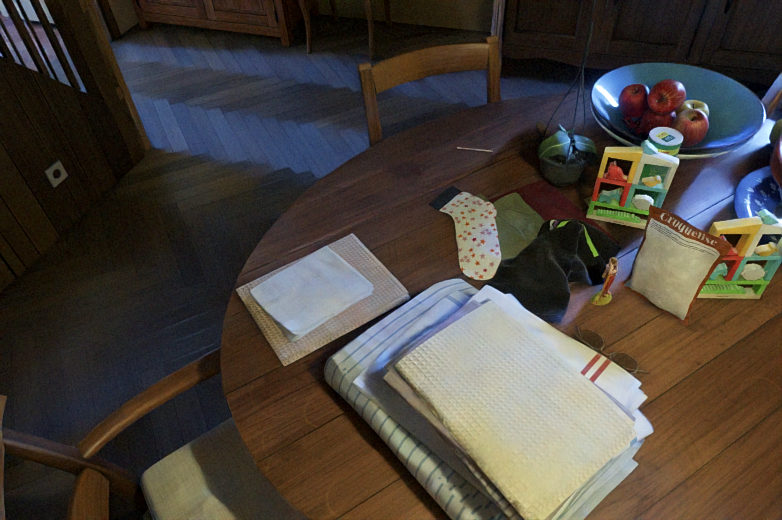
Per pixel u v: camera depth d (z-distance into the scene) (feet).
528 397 2.755
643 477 3.028
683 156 4.442
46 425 6.184
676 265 3.489
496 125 5.307
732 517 2.878
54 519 5.501
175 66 11.581
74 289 7.522
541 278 3.879
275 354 3.658
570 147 4.438
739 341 3.603
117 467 3.820
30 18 12.900
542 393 2.767
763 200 4.351
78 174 8.284
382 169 4.928
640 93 4.844
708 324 3.676
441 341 2.992
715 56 9.351
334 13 12.459
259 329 3.800
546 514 2.439
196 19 12.193
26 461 5.915
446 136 5.222
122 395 6.394
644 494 2.969
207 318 7.092
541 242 4.037
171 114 10.355
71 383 6.533
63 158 7.986
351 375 3.245
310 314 3.801
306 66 11.365
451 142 5.156
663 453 3.112
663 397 3.338
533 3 9.673
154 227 8.286
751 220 3.394
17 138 7.271
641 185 4.046
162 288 7.468
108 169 8.802
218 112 10.336
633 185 4.063
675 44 9.449
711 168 4.741
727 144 4.369
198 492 3.711
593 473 2.521
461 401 2.763
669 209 4.426
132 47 12.229
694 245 3.372
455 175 4.827
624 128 4.920
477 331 3.033
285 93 10.695
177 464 3.856
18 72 7.116
